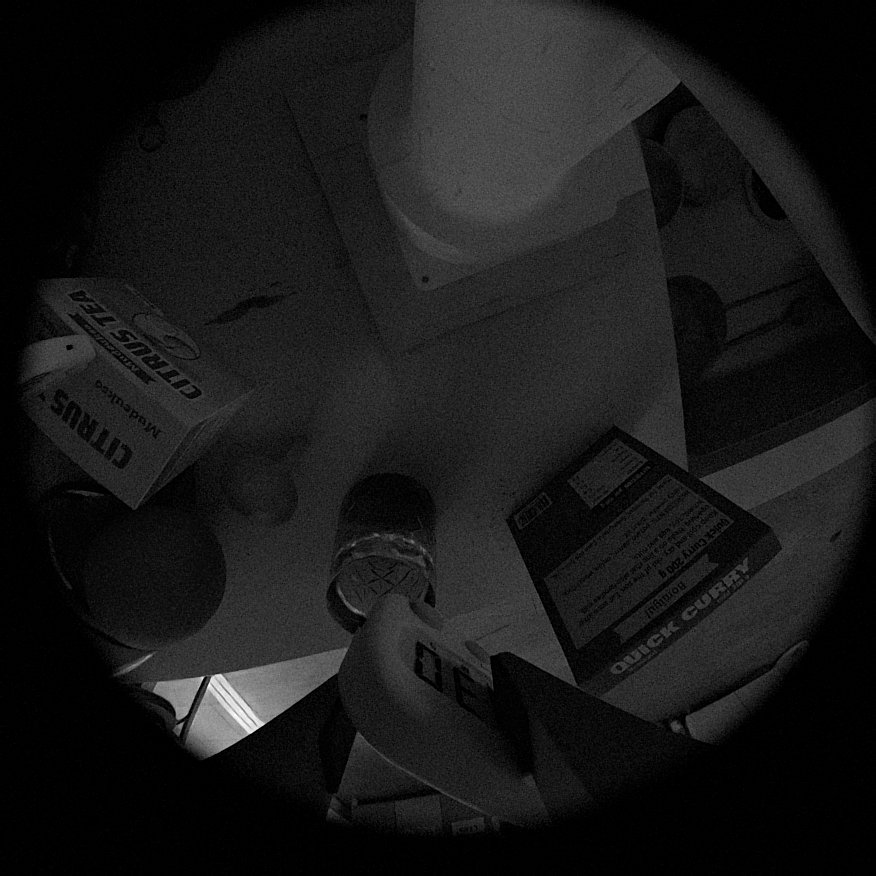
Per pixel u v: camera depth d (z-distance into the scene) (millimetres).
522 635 1522
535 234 198
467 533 343
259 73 228
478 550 349
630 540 230
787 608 1723
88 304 195
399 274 267
